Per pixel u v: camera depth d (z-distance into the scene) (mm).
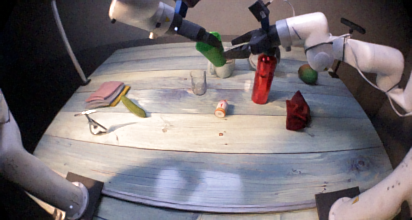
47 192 219
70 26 1096
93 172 436
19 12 662
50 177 241
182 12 331
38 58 1354
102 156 480
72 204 291
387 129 1260
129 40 1253
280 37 342
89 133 553
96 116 620
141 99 682
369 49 251
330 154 449
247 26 1097
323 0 814
